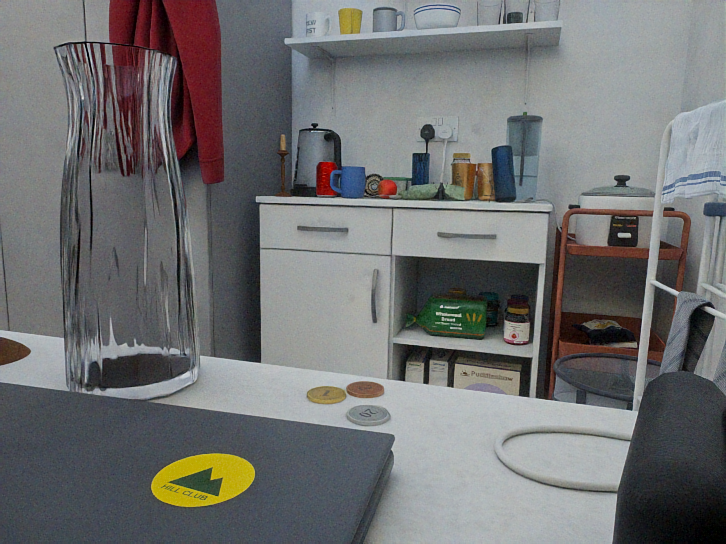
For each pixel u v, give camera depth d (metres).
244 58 1.672
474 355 1.933
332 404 0.325
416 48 1.802
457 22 1.696
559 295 1.470
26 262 1.768
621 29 1.679
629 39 1.677
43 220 1.721
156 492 0.195
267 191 1.875
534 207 1.435
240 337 1.765
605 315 1.780
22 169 1.715
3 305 1.826
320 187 1.656
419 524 0.211
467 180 1.699
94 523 0.177
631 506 0.115
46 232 1.724
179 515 0.182
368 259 1.607
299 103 2.025
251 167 1.758
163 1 1.346
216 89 1.418
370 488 0.202
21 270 1.779
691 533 0.106
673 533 0.108
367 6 1.898
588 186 1.773
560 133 1.775
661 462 0.116
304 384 0.356
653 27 1.653
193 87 1.380
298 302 1.696
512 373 1.581
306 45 1.792
